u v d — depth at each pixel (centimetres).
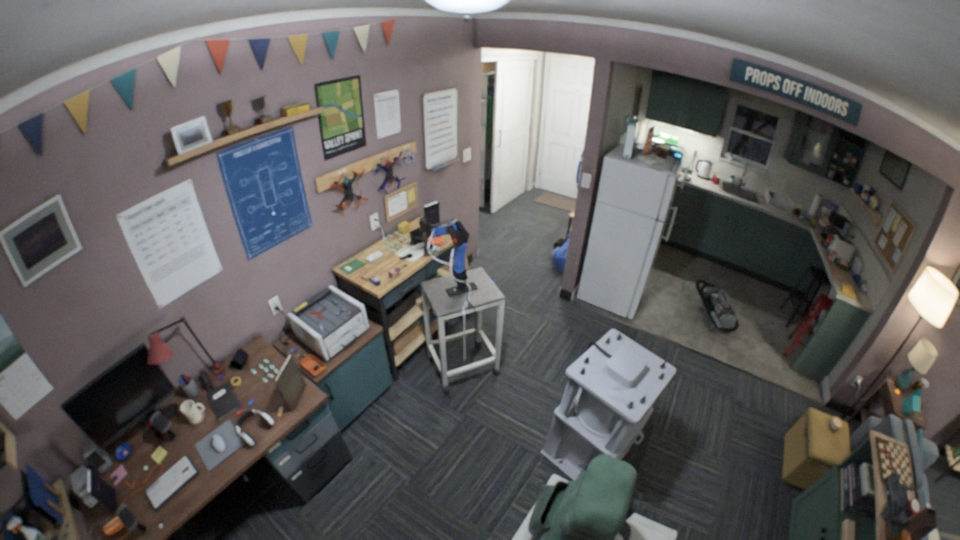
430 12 219.8
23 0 13.9
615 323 325.2
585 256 341.1
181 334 156.4
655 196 258.6
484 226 465.5
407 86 235.4
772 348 292.3
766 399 246.0
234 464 133.6
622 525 86.7
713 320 307.9
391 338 247.2
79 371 106.6
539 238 444.5
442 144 289.8
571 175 530.0
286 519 176.3
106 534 86.8
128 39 78.4
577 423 189.1
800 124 290.8
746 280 383.5
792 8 52.0
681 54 195.4
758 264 372.9
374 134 228.6
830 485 134.8
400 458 218.8
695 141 401.8
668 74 356.3
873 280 207.4
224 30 122.3
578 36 227.5
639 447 224.1
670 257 418.8
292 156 184.0
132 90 98.5
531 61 437.3
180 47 108.7
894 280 174.6
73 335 102.5
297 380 165.6
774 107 322.6
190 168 137.0
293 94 169.1
